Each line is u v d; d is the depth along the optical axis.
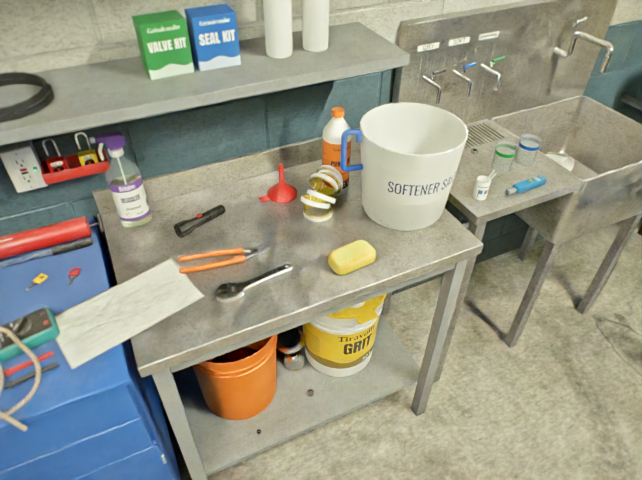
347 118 1.642
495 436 1.880
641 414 1.953
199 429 1.680
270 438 1.659
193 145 1.455
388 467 1.789
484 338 2.222
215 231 1.376
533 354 2.160
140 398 1.133
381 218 1.378
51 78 1.126
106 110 1.013
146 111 1.046
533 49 1.766
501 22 1.628
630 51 2.076
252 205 1.466
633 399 2.002
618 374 2.088
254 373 1.544
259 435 1.666
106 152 1.353
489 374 2.083
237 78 1.135
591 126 2.041
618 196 1.737
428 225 1.389
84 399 1.000
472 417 1.937
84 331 1.112
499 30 1.645
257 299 1.191
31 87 1.090
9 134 0.956
